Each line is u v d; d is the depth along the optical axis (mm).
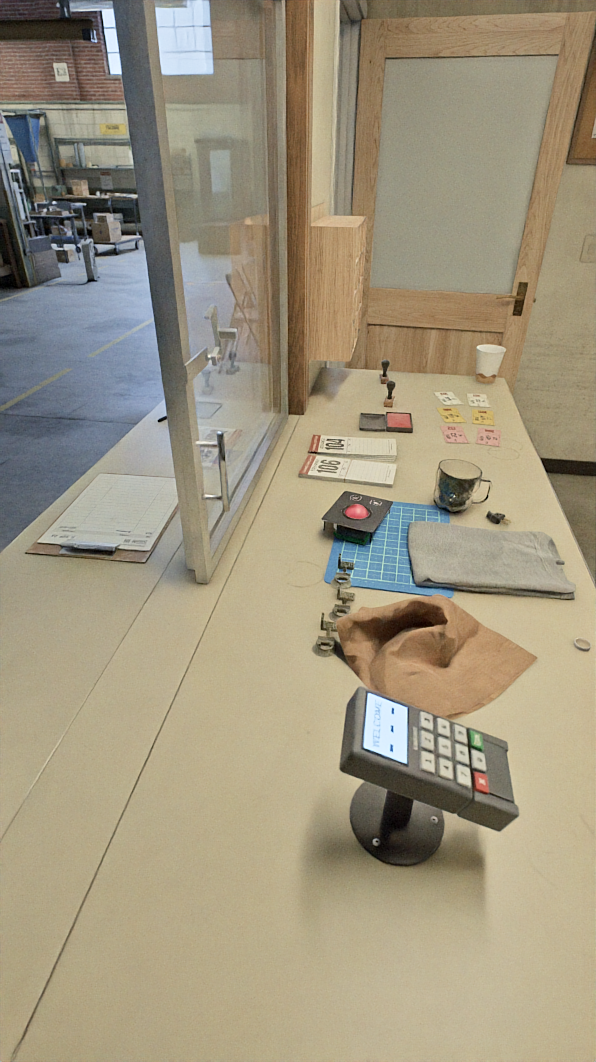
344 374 1914
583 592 944
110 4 10124
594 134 2442
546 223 2438
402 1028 464
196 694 753
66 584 946
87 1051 449
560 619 887
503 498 1209
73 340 5662
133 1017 468
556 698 754
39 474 3230
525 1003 479
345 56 2311
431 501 1195
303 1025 465
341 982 489
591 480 3249
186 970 495
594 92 2370
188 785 643
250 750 682
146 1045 453
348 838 594
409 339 2840
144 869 566
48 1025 463
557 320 2878
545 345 2952
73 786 640
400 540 1063
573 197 2587
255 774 655
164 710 730
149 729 706
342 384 1827
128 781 646
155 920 528
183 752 679
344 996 481
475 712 733
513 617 889
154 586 945
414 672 756
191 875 561
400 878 561
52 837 591
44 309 6833
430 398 1726
